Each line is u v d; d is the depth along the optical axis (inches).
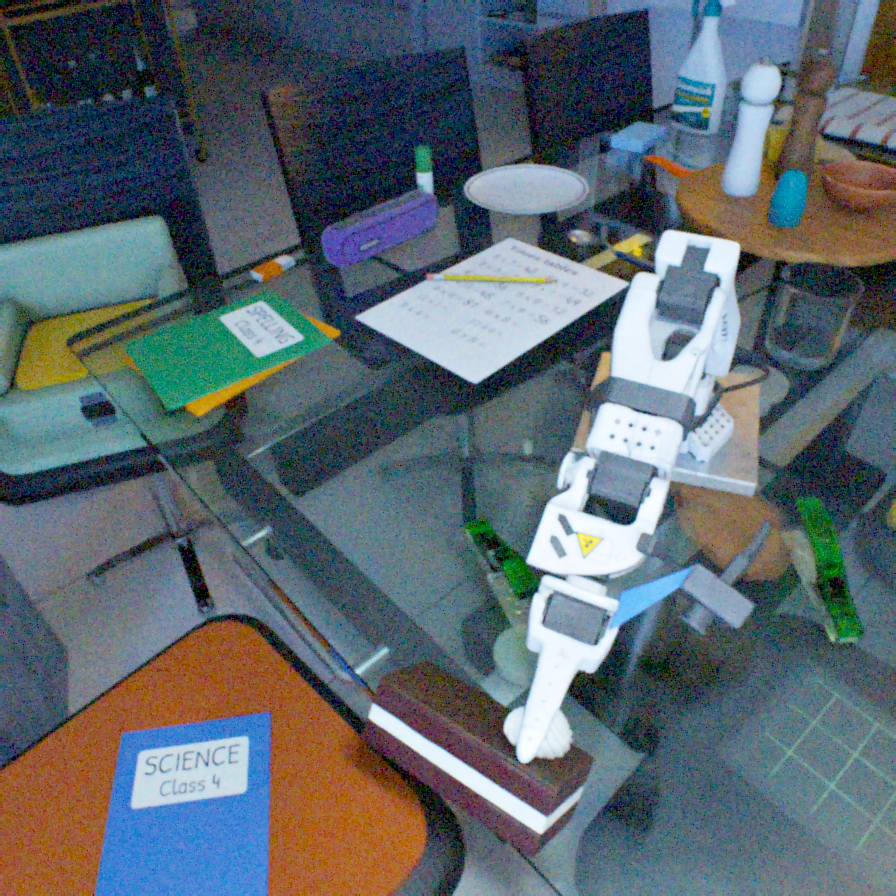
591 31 62.51
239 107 168.63
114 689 31.32
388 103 54.36
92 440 44.75
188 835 26.22
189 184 51.25
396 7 176.80
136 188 51.30
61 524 65.77
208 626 33.73
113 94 139.11
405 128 55.90
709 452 24.71
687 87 51.53
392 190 57.35
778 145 44.04
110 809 27.03
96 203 51.32
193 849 25.83
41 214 50.43
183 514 59.84
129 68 138.69
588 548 15.86
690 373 16.74
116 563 59.56
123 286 49.84
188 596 58.87
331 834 26.35
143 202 51.85
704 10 48.20
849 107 56.78
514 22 155.04
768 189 41.05
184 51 223.75
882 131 49.94
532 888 41.29
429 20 173.75
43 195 49.94
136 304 50.09
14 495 43.58
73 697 52.07
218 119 161.97
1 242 49.94
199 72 199.54
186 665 32.15
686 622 14.61
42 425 43.83
